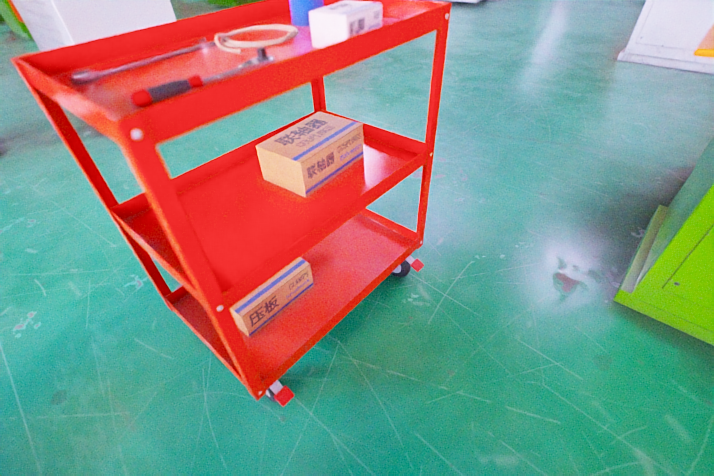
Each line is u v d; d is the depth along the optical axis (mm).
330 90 2788
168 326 1239
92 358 1163
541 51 3203
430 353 1111
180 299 1127
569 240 1439
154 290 1365
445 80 2810
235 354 739
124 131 413
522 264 1359
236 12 883
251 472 900
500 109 2369
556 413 962
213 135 2319
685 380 1008
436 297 1267
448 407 989
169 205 493
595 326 1148
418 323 1193
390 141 1093
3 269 1497
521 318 1185
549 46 3296
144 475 908
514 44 3400
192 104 461
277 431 968
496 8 4559
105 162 2131
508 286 1286
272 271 720
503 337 1137
